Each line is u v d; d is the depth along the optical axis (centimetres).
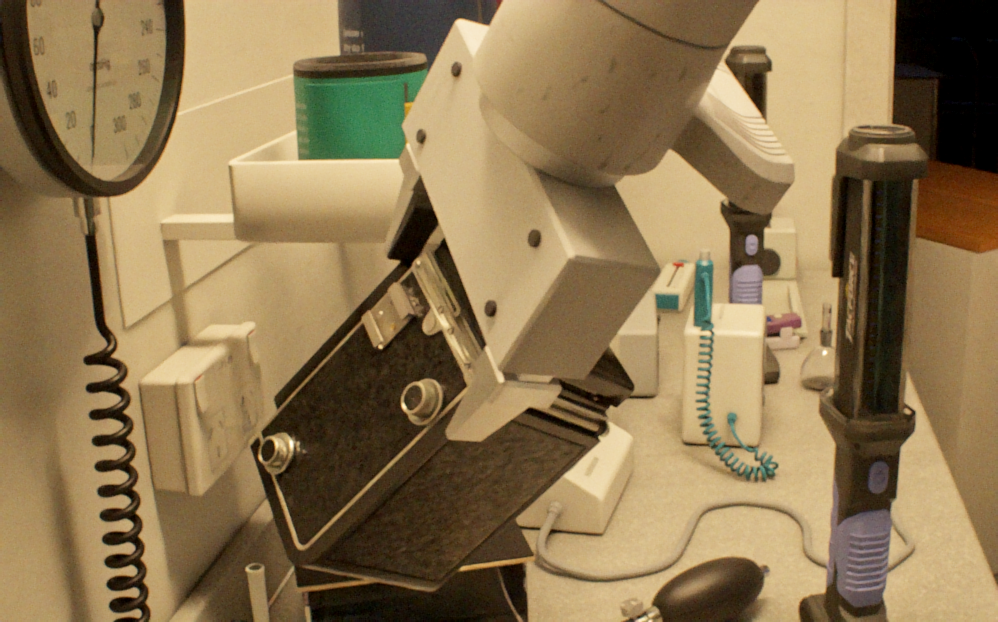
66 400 62.3
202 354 74.8
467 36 45.8
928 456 109.0
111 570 67.3
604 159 39.7
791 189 171.1
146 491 71.8
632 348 123.8
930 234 245.2
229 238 72.5
